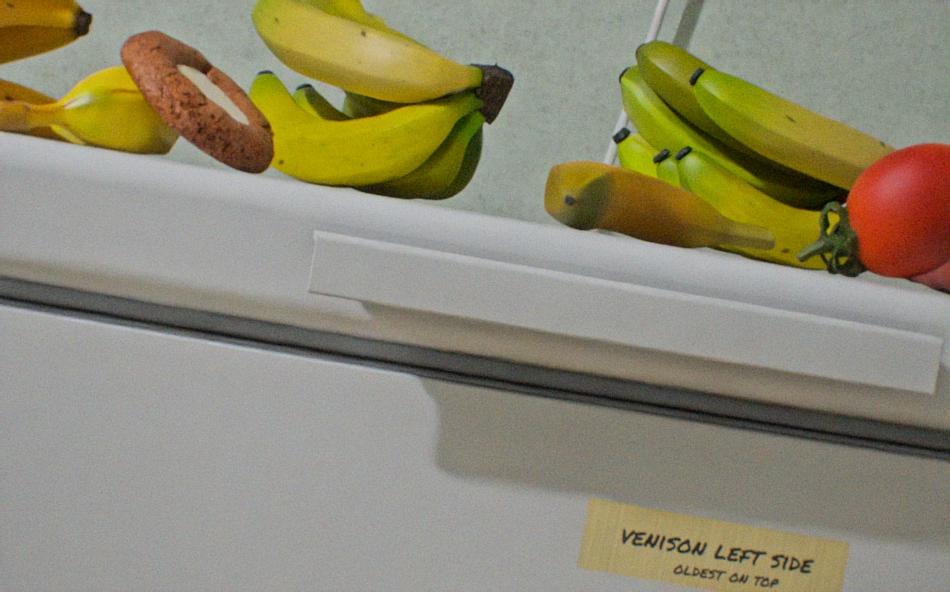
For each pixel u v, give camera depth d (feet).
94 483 2.919
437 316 2.948
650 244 3.015
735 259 3.029
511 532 2.986
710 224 3.794
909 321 3.023
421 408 2.964
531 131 4.861
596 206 3.401
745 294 2.994
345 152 3.678
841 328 2.897
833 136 4.075
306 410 2.947
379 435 2.960
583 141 4.875
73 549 2.920
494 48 4.844
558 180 3.395
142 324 2.959
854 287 3.027
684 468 3.009
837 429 3.093
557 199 3.379
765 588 3.028
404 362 3.021
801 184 4.294
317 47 3.705
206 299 2.921
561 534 2.994
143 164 2.911
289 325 2.968
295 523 2.952
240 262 2.915
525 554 2.989
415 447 2.966
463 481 2.975
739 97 4.046
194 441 2.932
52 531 2.916
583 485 2.994
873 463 3.039
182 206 2.903
